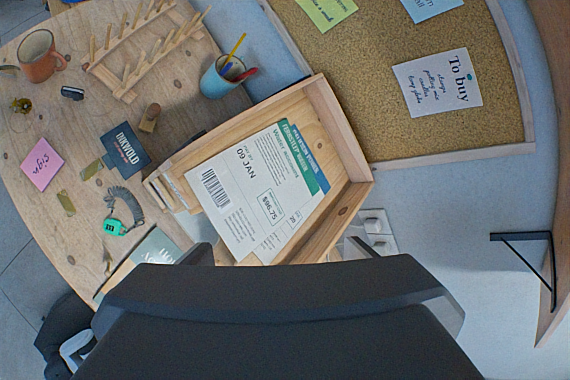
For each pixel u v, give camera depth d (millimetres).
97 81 364
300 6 366
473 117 301
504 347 501
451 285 558
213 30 540
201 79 500
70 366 477
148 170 443
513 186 308
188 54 499
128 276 61
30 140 273
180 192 282
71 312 643
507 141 274
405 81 347
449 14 223
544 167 239
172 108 478
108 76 372
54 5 390
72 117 335
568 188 171
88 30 330
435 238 516
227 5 460
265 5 397
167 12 445
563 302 138
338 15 339
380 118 429
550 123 197
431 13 240
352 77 411
